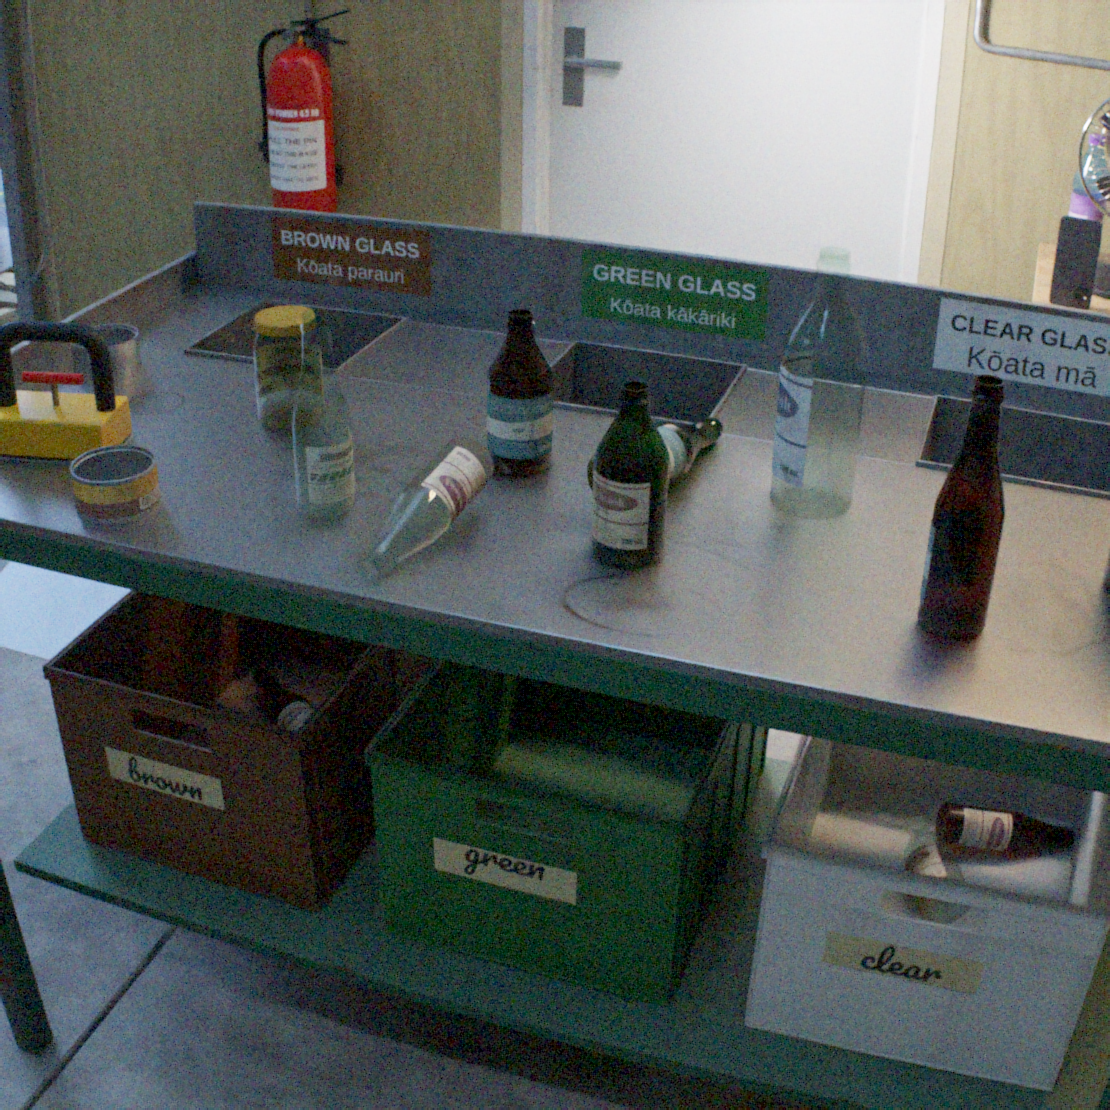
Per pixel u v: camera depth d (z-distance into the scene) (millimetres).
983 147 2776
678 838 1472
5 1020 1873
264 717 2069
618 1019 1579
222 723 1620
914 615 1222
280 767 1620
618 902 1541
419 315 1868
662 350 1770
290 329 1487
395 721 1612
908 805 1916
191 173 3416
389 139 3204
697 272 1738
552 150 3153
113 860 1787
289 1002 1944
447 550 1308
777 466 1373
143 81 3340
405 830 1598
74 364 1659
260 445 1502
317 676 2168
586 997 1609
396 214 3287
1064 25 2607
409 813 1583
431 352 1749
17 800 2311
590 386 1799
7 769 2385
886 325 1689
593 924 1569
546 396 1417
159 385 1648
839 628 1201
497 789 1522
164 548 1300
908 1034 1495
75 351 1645
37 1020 1806
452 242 1830
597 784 1952
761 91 2936
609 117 3074
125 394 1623
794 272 1697
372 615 1240
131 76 3345
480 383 1662
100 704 1680
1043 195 2778
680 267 1743
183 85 3310
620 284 1780
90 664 1772
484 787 1527
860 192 2967
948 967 1431
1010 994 1424
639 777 1968
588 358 1782
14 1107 1736
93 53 3349
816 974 1496
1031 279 2867
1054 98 2681
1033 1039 1442
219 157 3370
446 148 3169
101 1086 1783
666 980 1575
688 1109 1793
